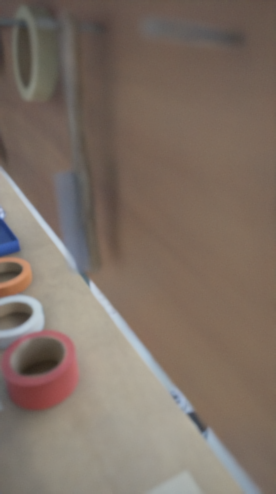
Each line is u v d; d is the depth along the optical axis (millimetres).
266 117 218
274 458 298
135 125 350
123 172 397
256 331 276
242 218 258
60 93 497
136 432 512
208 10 236
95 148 444
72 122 372
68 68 347
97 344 648
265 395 287
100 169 448
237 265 275
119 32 332
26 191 840
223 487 452
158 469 471
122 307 505
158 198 348
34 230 990
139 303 451
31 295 762
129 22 315
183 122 287
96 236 432
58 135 549
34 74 452
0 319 703
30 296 760
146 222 381
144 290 429
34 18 435
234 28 222
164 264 371
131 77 334
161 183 337
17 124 750
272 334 262
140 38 307
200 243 309
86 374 595
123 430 515
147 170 352
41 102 578
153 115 320
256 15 206
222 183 266
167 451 490
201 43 248
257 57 213
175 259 350
